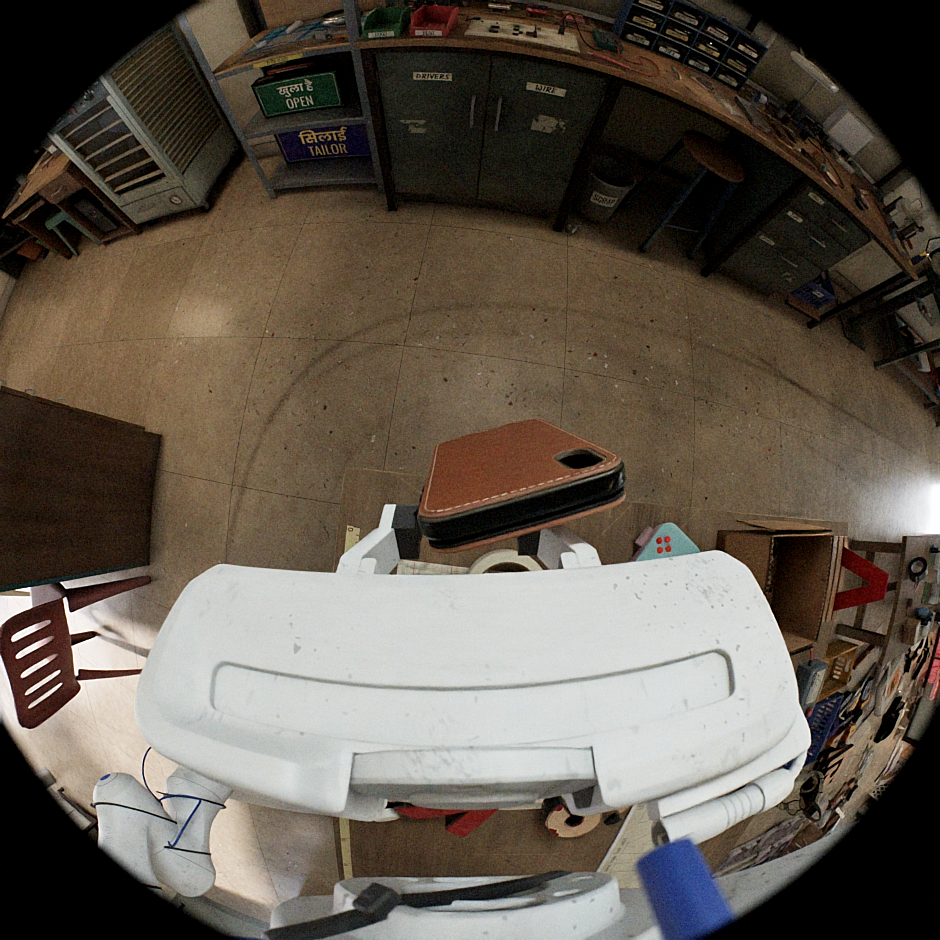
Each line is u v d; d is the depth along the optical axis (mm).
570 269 1363
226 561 1185
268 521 1211
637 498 1282
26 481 527
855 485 1363
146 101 551
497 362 1305
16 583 451
